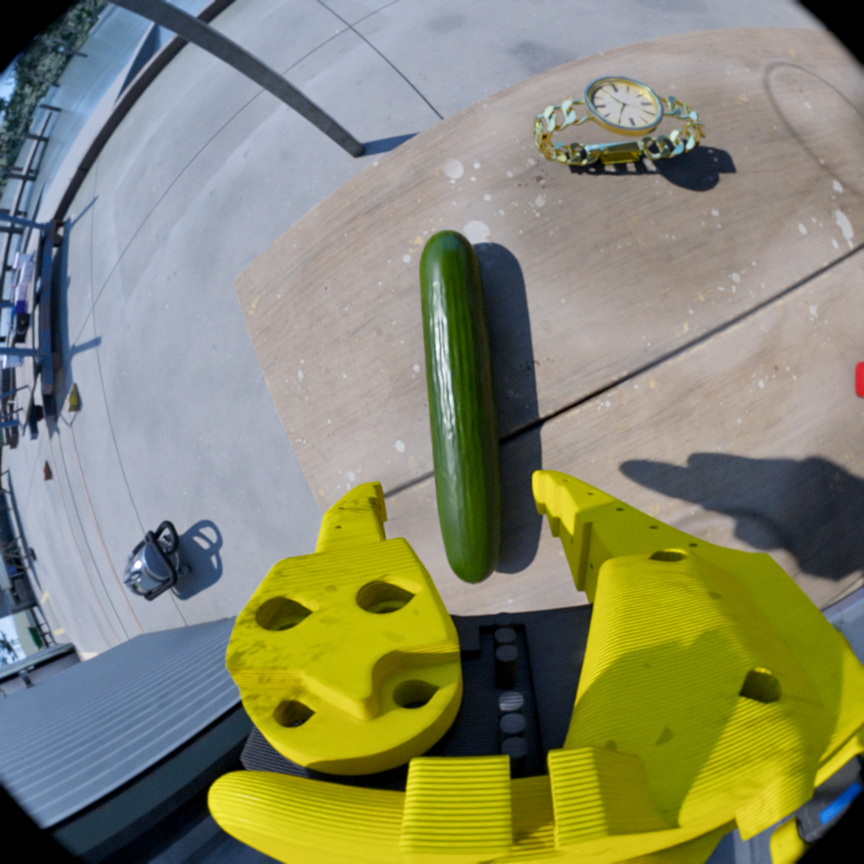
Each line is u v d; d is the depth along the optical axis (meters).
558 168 0.168
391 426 0.213
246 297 0.242
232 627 1.239
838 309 0.121
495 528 0.176
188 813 0.386
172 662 0.954
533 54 0.872
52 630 4.447
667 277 0.158
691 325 0.156
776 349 0.141
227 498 1.455
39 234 1.977
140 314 1.621
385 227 0.203
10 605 4.050
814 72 0.077
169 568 1.395
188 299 1.457
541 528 0.191
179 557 1.658
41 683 1.005
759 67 0.102
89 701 0.658
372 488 0.100
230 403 1.396
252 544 1.432
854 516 0.125
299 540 1.338
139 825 0.290
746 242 0.139
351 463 0.224
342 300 0.216
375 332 0.211
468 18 0.912
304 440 0.234
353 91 1.104
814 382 0.133
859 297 0.113
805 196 0.117
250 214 1.301
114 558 2.034
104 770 0.286
